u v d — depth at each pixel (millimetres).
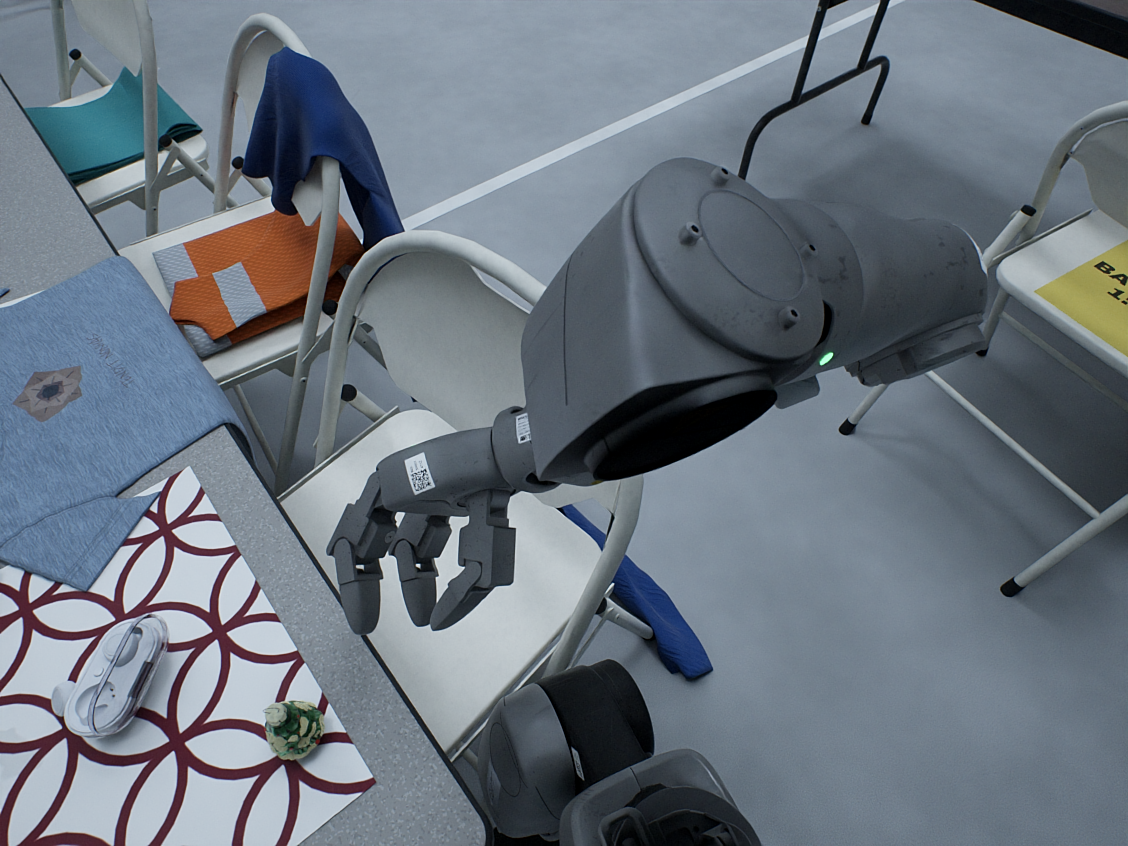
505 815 552
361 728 475
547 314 210
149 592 530
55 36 1421
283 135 945
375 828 440
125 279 727
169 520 566
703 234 179
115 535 554
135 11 1151
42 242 768
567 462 195
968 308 305
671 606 1290
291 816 443
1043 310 1141
